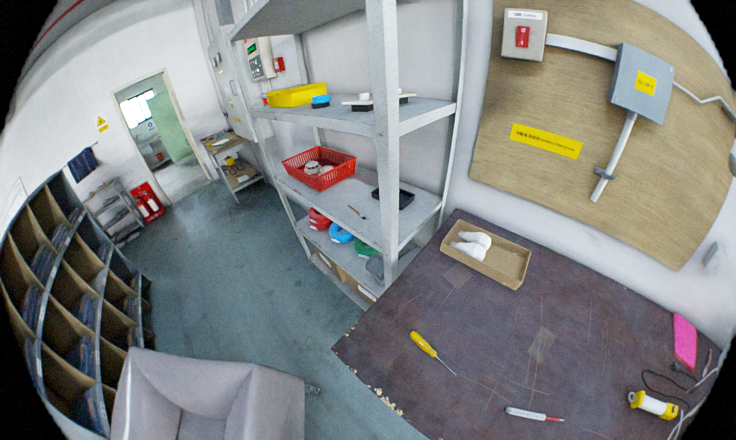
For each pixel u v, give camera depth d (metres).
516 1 0.307
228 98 1.614
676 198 0.220
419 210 0.752
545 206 0.552
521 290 0.488
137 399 0.325
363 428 0.774
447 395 0.328
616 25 0.179
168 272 1.607
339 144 1.145
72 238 0.624
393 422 0.791
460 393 0.327
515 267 0.545
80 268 0.693
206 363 0.466
